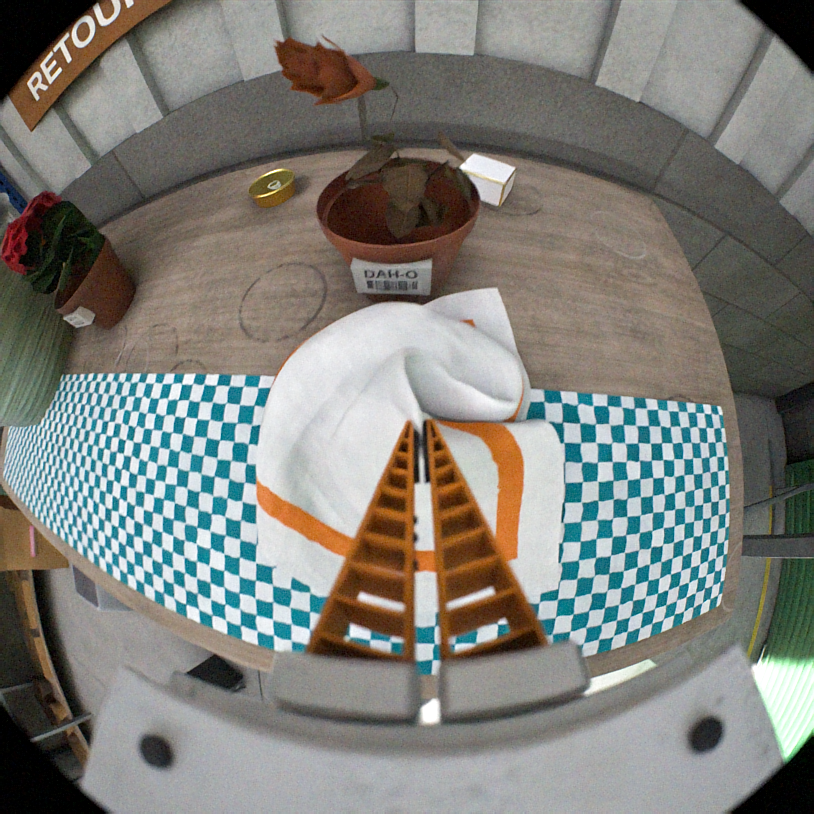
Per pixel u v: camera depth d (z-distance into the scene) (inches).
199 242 12.03
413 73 9.55
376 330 6.99
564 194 12.86
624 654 6.70
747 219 11.36
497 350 6.86
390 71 9.41
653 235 12.36
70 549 7.13
